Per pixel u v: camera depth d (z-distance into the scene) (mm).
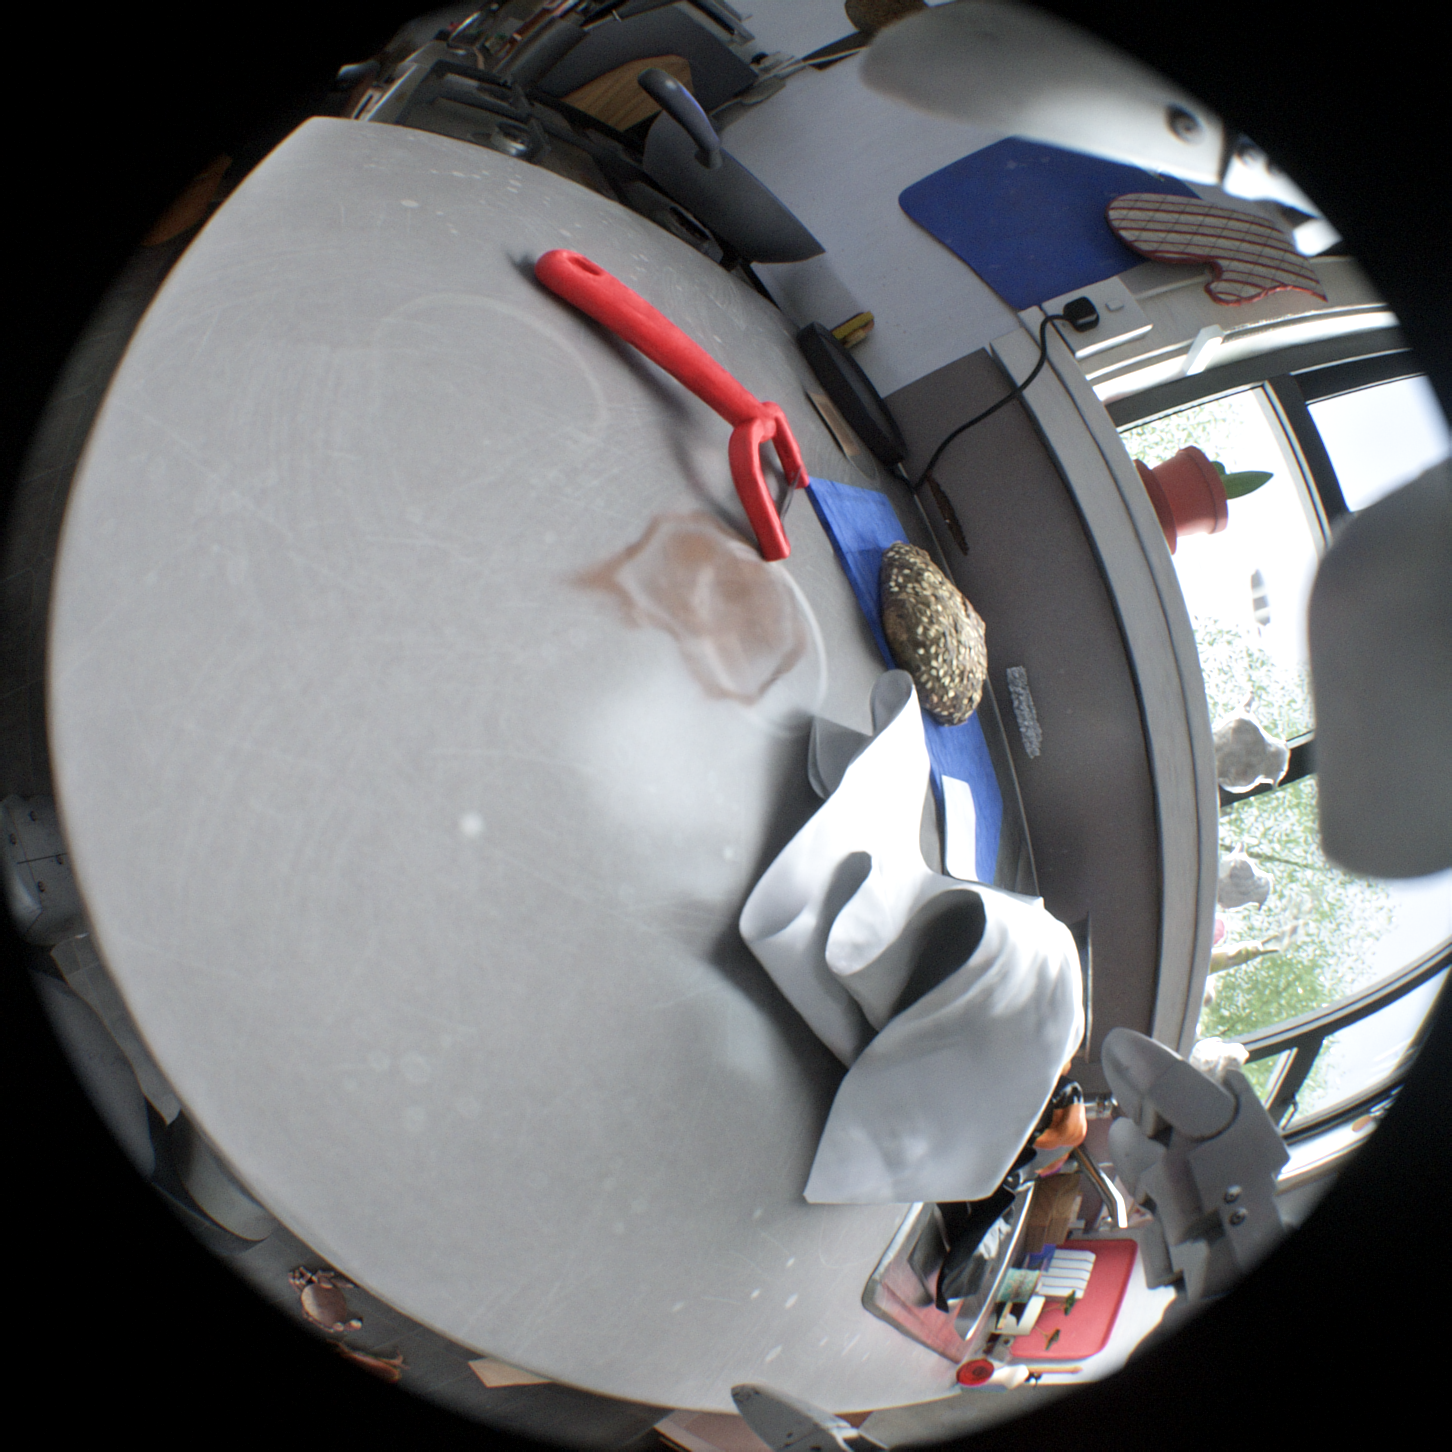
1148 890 408
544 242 119
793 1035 112
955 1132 98
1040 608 441
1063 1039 101
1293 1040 249
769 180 430
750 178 235
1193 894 349
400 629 67
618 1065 74
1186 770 347
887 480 401
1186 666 325
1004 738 496
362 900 51
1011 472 419
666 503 134
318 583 56
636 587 116
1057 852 481
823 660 183
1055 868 485
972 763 320
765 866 124
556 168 216
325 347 54
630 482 124
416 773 65
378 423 67
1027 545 432
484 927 66
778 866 121
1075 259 266
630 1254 51
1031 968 96
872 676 218
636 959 86
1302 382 177
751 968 109
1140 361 286
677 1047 85
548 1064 64
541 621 92
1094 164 164
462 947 61
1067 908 481
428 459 76
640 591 117
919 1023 101
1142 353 271
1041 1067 99
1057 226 255
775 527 157
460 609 78
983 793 329
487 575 84
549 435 104
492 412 91
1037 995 99
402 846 59
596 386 123
